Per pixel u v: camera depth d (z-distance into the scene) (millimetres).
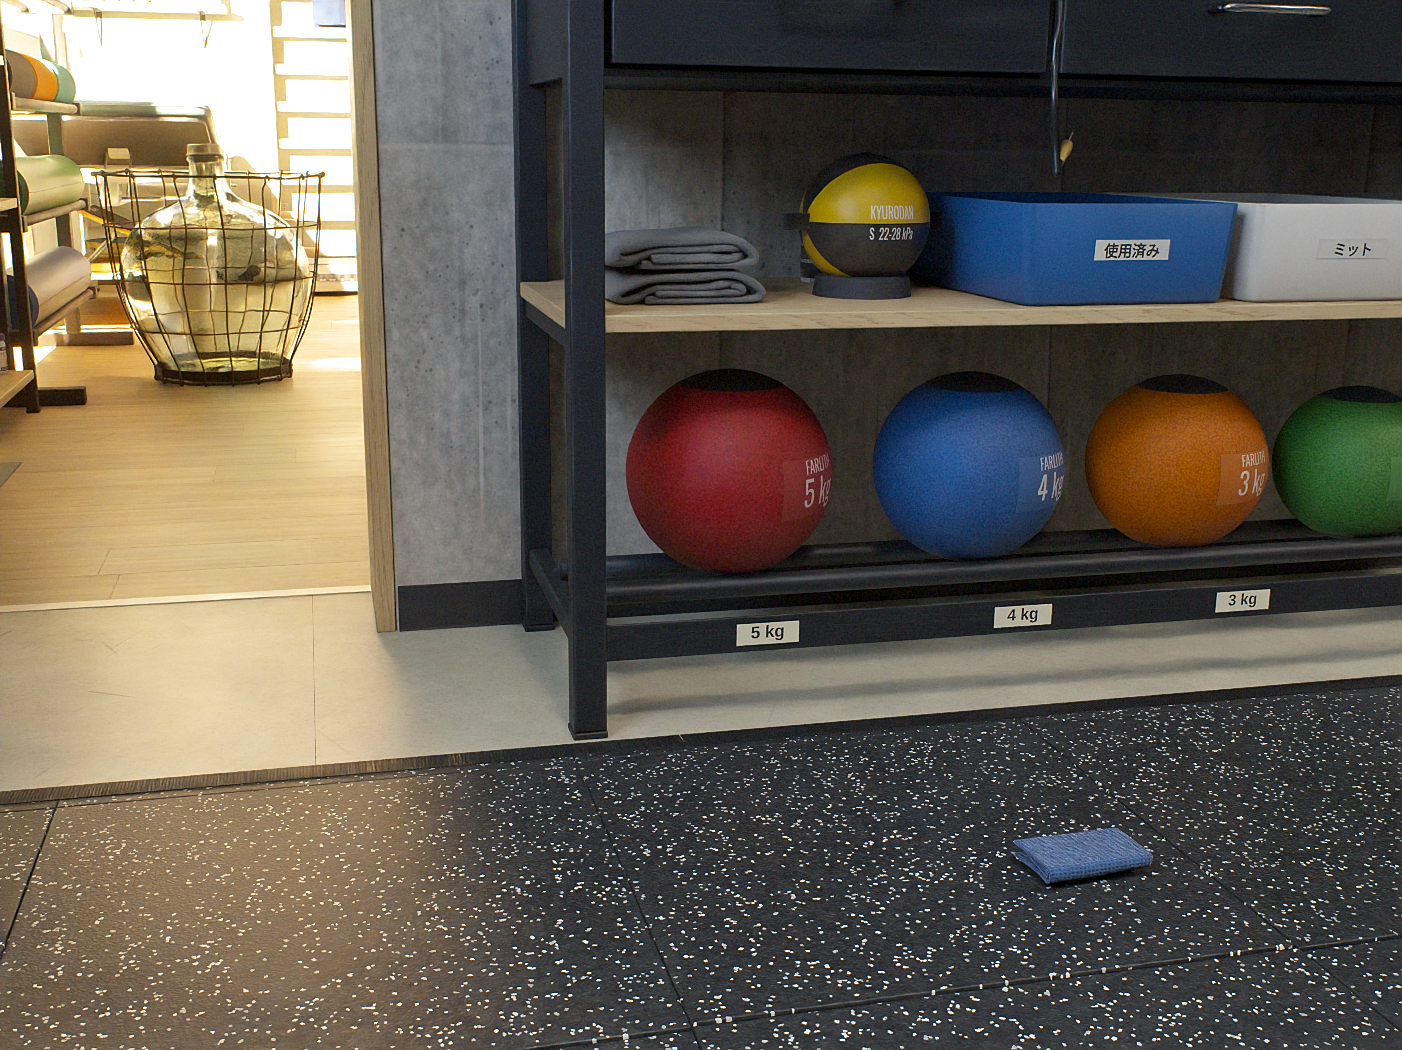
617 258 1615
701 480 1670
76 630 1975
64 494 2716
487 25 1837
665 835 1413
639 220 1938
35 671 1823
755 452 1669
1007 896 1306
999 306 1662
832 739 1644
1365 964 1204
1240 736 1666
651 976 1174
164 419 3441
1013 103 2021
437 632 1984
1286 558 1921
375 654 1897
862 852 1383
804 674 1844
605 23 1570
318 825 1425
